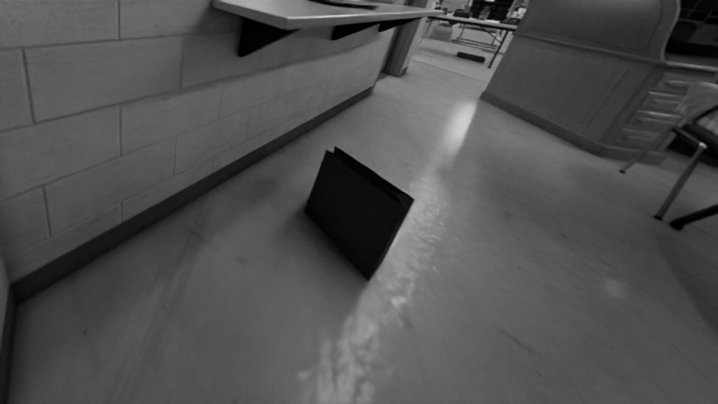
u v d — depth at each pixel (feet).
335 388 1.809
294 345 2.003
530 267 2.808
